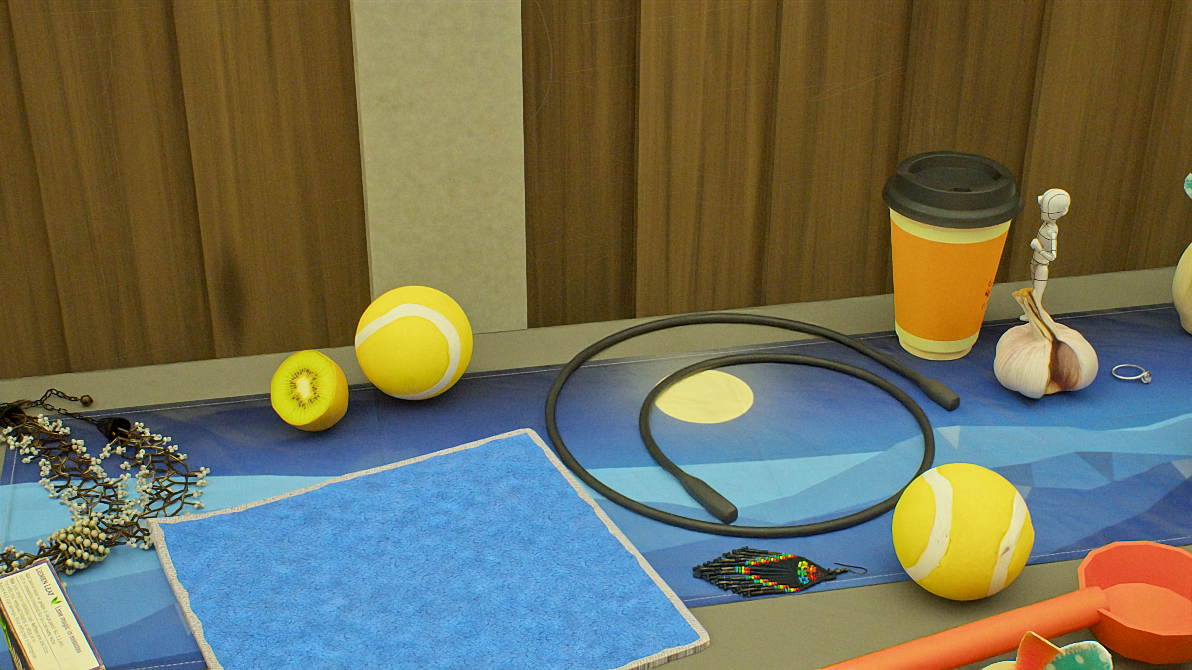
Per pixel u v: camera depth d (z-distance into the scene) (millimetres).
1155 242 1276
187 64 1067
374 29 1046
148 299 1148
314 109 1108
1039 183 1232
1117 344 1081
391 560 884
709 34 1132
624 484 949
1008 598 867
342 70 1102
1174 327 1099
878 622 851
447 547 893
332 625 837
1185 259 1063
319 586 864
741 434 992
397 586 865
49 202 1094
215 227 1125
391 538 899
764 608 860
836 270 1243
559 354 1070
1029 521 846
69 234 1108
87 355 1153
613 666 816
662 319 1096
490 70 1073
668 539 907
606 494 934
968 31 1164
